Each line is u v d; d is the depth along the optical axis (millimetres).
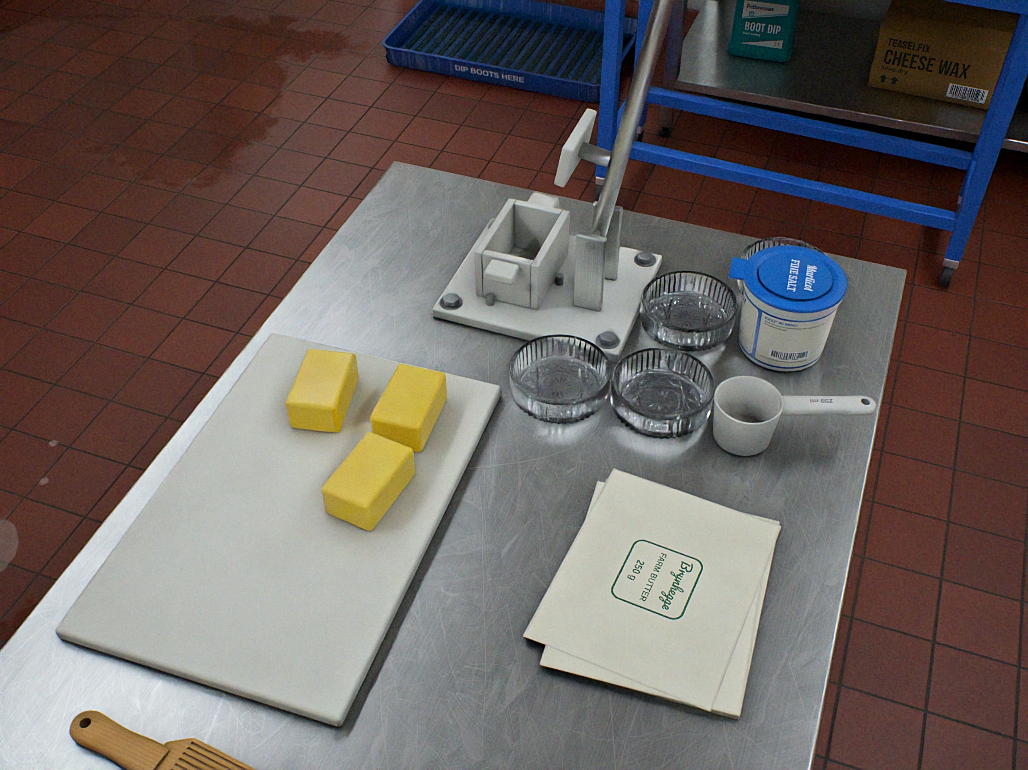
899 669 2078
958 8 3172
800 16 3525
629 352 1439
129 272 2924
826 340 1455
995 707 2022
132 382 2628
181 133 3408
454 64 3604
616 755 1042
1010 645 2114
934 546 2281
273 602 1143
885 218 3090
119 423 2533
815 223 3074
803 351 1384
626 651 1111
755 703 1080
